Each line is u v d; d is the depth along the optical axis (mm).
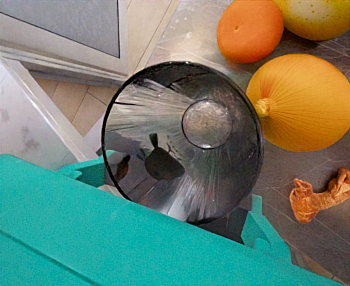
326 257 230
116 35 1052
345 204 223
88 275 78
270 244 102
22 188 112
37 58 552
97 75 754
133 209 105
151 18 1174
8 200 105
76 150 393
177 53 274
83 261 82
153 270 80
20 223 94
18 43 573
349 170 221
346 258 225
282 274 82
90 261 82
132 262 82
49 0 683
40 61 548
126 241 90
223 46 217
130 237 91
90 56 848
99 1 928
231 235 841
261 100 184
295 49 232
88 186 117
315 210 223
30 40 606
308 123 168
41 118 403
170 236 93
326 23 187
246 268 83
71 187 115
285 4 201
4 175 120
